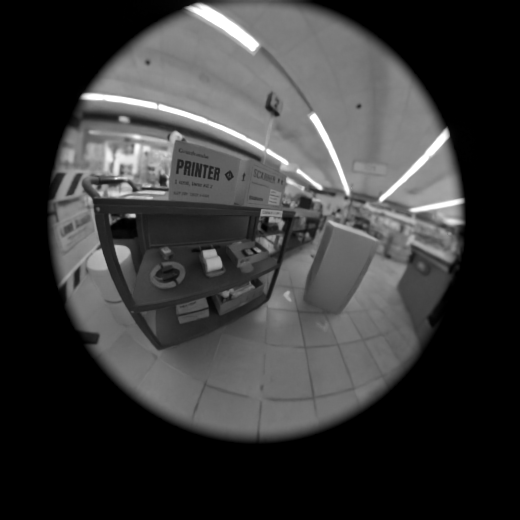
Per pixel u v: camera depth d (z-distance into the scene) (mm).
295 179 9187
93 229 413
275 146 4355
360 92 901
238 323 689
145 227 475
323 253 928
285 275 1397
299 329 684
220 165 390
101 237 132
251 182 505
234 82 1461
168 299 293
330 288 839
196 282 434
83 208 1119
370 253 655
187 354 380
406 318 488
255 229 1227
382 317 638
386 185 3534
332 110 1592
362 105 1104
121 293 174
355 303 916
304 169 6463
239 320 716
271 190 605
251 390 276
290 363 432
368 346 418
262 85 1485
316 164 5020
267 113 2358
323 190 9950
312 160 4705
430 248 534
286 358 466
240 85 1535
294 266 1644
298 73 1064
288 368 401
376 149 1966
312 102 1601
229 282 492
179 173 307
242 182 524
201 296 379
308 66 886
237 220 1026
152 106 1558
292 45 635
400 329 414
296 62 880
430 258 483
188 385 227
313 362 422
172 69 944
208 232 869
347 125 1793
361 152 2492
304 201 2356
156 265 430
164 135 3004
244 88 1611
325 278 863
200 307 519
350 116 1504
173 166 288
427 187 1559
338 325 684
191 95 1753
